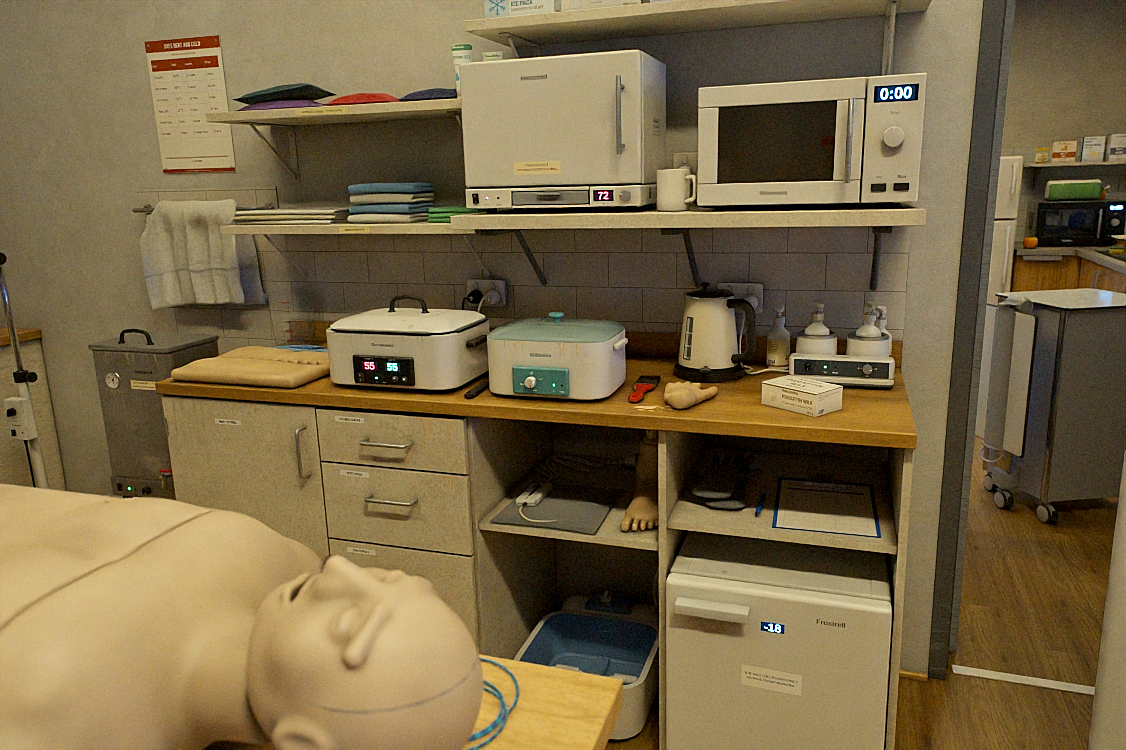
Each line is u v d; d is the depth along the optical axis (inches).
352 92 99.13
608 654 94.24
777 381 73.14
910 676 91.97
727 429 69.05
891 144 66.38
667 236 90.52
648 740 83.25
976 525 130.63
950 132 79.74
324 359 90.74
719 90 70.48
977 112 78.45
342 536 85.36
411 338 79.06
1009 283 198.35
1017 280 198.89
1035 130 209.15
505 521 80.41
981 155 79.13
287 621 25.09
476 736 30.75
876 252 78.99
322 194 103.62
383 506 82.83
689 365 82.56
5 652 24.24
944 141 80.07
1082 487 130.42
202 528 31.18
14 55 114.22
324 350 98.31
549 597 102.58
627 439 97.73
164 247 109.09
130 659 25.70
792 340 88.31
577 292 95.36
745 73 84.45
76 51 110.76
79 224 117.35
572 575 104.33
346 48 98.10
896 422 67.28
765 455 90.79
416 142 97.91
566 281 95.49
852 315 86.14
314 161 102.93
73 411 126.01
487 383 81.77
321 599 25.45
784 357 85.34
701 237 89.36
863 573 73.57
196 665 27.01
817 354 79.24
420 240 100.38
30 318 124.49
